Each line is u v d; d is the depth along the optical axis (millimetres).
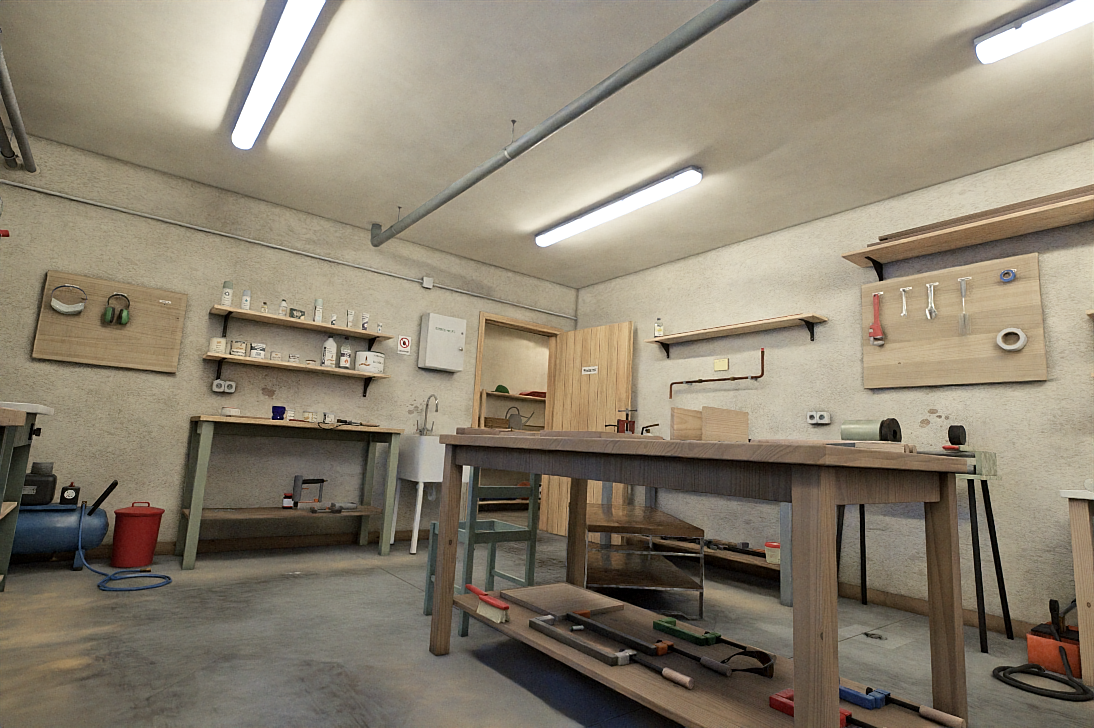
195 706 1667
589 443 1600
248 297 3952
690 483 1356
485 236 4663
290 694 1777
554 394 5764
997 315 3059
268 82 2640
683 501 4587
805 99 2681
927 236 3137
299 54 2560
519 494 2642
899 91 2587
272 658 2054
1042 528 2829
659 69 2528
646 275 5257
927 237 3145
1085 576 2272
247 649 2126
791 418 3951
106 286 3548
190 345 3833
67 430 3407
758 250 4340
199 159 3607
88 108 3093
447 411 4979
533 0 2178
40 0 2318
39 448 3324
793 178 3433
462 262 5200
